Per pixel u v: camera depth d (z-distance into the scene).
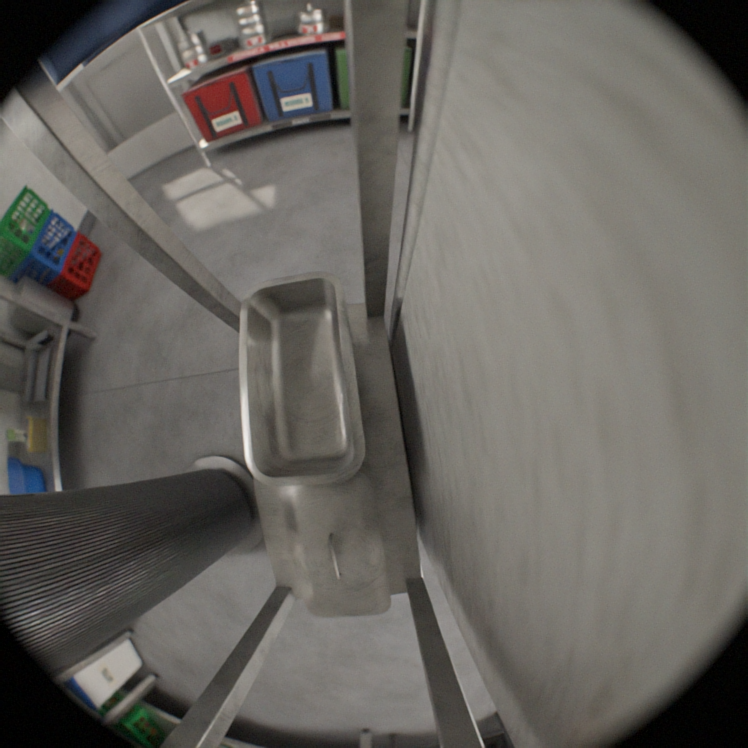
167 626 0.466
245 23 0.354
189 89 0.565
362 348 0.531
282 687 0.427
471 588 0.190
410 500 0.458
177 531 0.313
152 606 0.194
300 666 0.470
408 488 0.464
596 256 0.056
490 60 0.058
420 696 0.423
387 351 0.530
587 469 0.068
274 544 0.431
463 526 0.218
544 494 0.094
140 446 0.656
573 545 0.069
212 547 0.387
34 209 0.355
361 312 0.551
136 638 0.406
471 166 0.114
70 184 0.092
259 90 0.695
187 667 0.402
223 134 0.855
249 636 0.235
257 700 0.384
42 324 0.577
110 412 0.681
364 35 0.080
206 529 0.388
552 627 0.065
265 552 0.592
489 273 0.128
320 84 0.733
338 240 0.834
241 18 0.325
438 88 0.115
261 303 0.425
